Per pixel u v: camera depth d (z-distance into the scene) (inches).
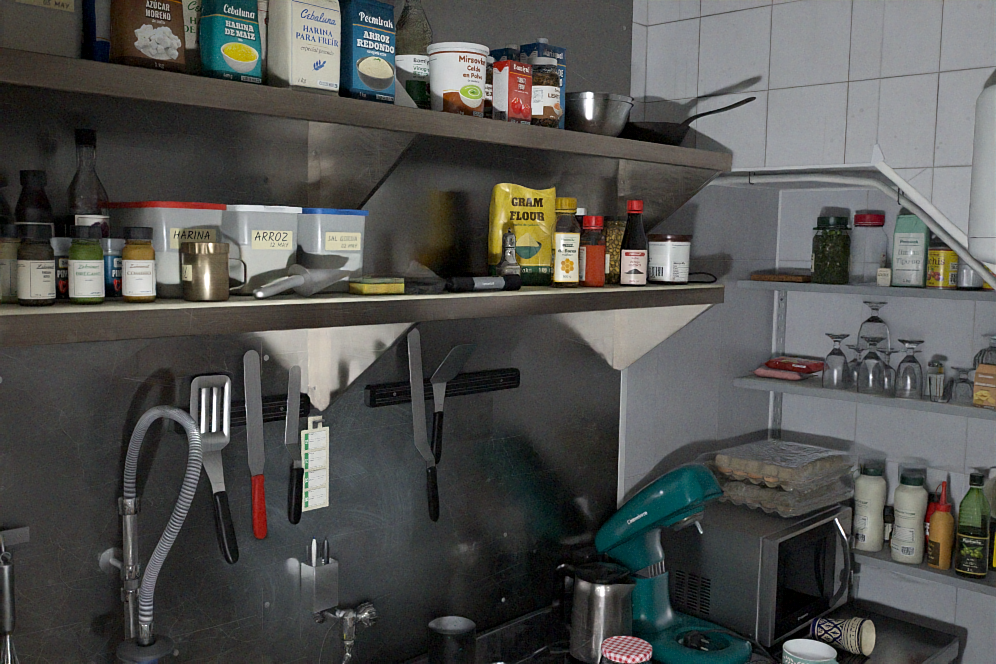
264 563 72.66
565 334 95.78
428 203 81.57
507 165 88.03
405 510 82.37
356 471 78.25
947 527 104.01
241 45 56.22
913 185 83.41
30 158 58.52
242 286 57.27
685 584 100.05
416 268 81.18
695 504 89.34
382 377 79.44
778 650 94.49
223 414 68.25
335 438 76.49
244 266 57.55
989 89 71.80
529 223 82.06
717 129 96.42
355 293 64.84
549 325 93.94
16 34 49.88
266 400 70.79
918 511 105.48
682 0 98.43
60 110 59.56
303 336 73.59
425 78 73.89
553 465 96.01
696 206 110.82
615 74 98.25
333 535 77.09
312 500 74.97
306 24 58.96
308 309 59.58
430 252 82.16
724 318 117.05
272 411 71.23
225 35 55.45
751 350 122.27
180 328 53.61
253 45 56.81
